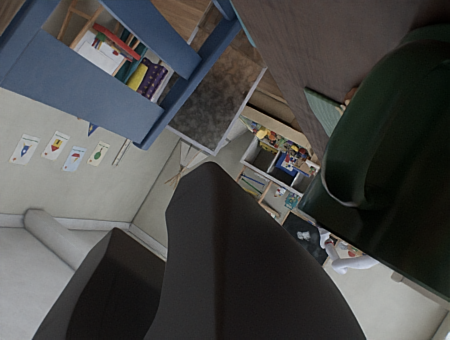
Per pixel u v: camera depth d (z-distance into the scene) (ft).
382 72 0.383
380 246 0.451
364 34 0.665
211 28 7.747
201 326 0.250
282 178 17.902
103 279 0.431
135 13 1.733
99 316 0.403
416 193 0.449
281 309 0.316
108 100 1.955
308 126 1.685
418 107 0.474
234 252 0.304
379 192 0.446
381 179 0.470
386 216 0.455
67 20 10.664
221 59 7.787
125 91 2.012
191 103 7.806
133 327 0.431
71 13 10.706
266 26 0.872
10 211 13.087
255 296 0.294
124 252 0.493
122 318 0.426
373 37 0.658
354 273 16.300
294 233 17.299
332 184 0.402
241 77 7.846
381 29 0.620
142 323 0.444
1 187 12.303
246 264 0.309
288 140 10.431
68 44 11.729
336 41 0.750
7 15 0.970
